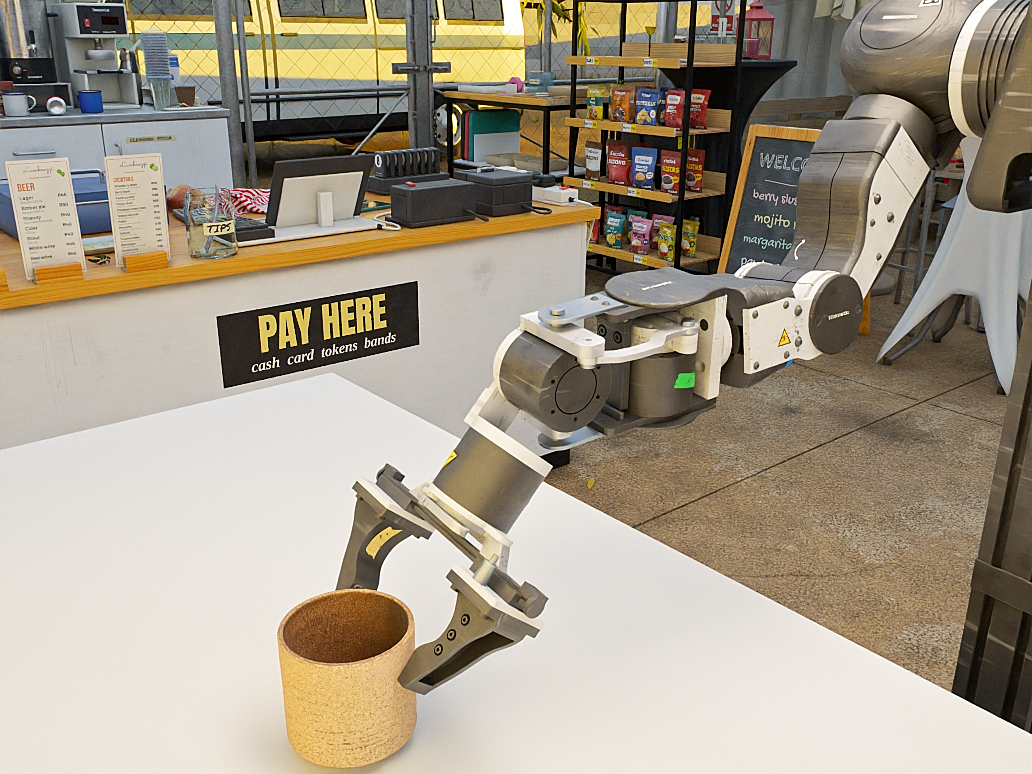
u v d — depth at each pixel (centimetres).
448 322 237.4
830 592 218.4
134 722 60.3
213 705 61.9
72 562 78.4
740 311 62.7
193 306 194.7
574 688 63.7
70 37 381.2
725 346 63.5
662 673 65.2
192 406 111.4
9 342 174.5
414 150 277.1
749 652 67.5
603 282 491.4
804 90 675.6
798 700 62.7
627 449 293.3
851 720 60.9
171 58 404.3
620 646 68.1
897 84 69.2
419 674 53.6
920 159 70.5
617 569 77.9
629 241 474.5
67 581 75.7
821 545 238.6
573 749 58.2
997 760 57.6
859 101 71.5
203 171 391.8
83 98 365.2
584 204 255.6
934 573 226.4
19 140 346.4
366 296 220.2
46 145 352.4
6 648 67.4
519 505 57.2
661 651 67.6
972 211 343.7
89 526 84.2
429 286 230.8
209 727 59.9
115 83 402.5
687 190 441.3
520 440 264.5
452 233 227.2
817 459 287.1
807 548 237.2
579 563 78.8
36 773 56.1
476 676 64.8
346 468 95.7
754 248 403.2
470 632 52.4
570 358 56.6
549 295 256.7
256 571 77.3
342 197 225.1
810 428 309.8
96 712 61.2
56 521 85.0
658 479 273.6
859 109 70.9
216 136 391.3
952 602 214.9
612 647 68.0
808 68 670.4
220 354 201.3
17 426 179.3
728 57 423.5
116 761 57.1
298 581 75.9
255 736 59.2
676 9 627.0
